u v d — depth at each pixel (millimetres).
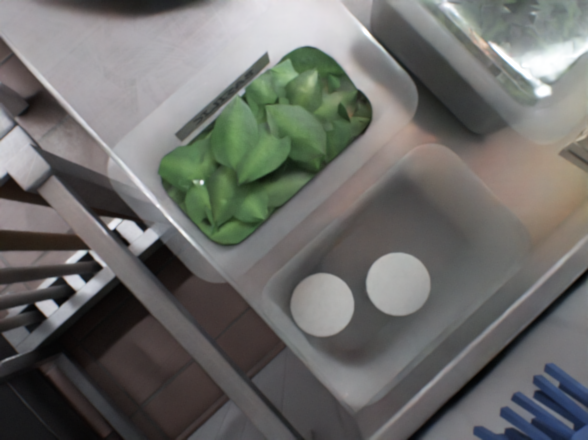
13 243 714
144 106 400
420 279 363
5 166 466
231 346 1283
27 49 401
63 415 1192
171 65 402
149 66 401
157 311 472
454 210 399
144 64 401
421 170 401
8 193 582
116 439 1269
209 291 1288
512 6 327
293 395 720
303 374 785
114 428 1240
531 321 337
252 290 394
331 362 393
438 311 396
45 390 1210
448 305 396
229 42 403
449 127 402
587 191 402
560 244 362
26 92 1305
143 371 1277
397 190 400
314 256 396
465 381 334
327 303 361
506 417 178
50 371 1274
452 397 351
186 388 1276
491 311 355
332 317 360
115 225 1167
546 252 369
